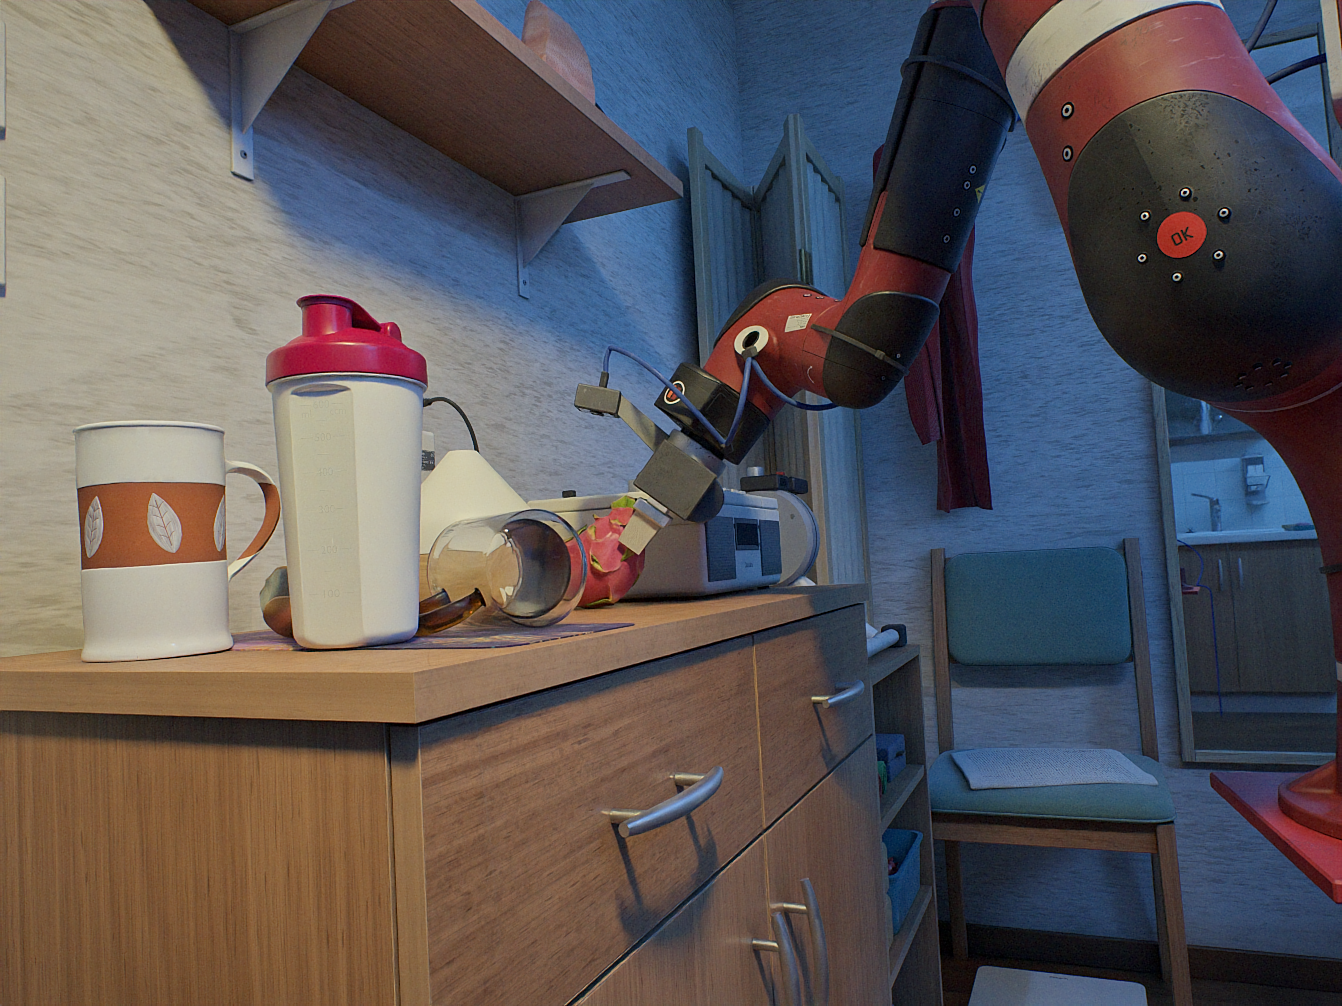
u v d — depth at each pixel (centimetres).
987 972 183.5
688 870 65.5
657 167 126.1
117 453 54.1
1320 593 174.0
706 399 84.6
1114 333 49.2
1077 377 194.4
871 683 123.5
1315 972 172.6
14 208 67.5
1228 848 180.4
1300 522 175.7
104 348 73.2
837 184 205.4
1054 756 171.2
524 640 53.0
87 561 54.7
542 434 132.6
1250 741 177.8
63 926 49.7
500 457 122.5
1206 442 182.6
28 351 67.7
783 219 188.2
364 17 86.5
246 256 86.7
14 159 67.7
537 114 107.0
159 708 46.3
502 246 126.6
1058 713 193.8
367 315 57.4
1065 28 47.3
